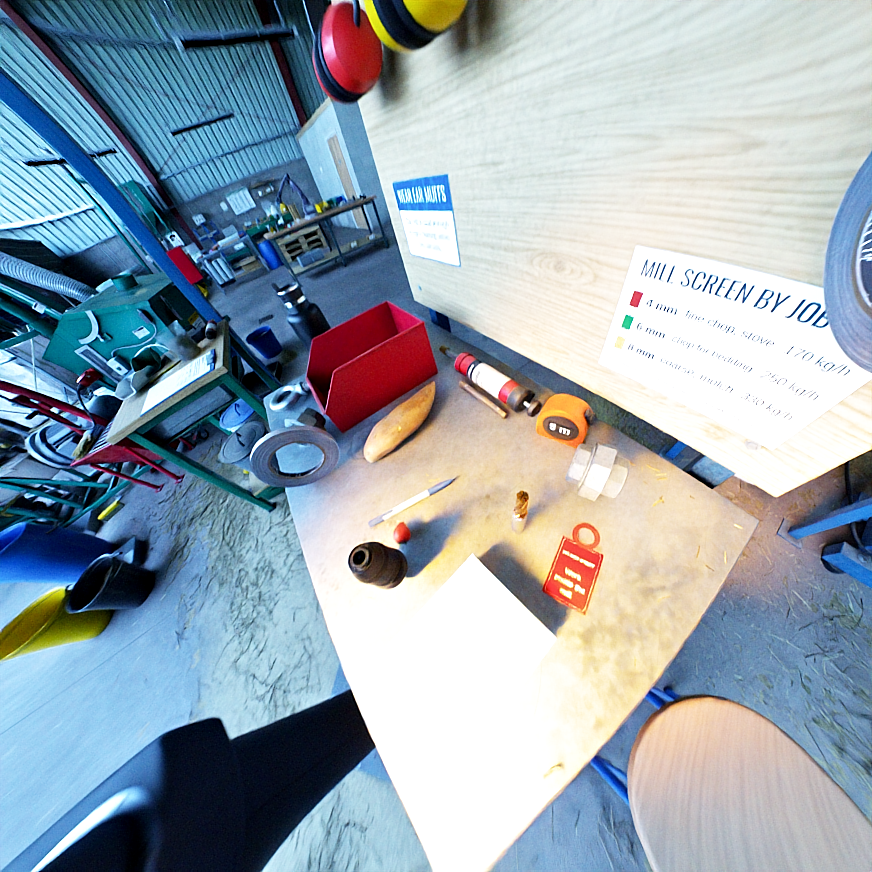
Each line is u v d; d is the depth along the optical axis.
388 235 5.352
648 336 0.264
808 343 0.162
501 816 0.163
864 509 0.631
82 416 1.350
